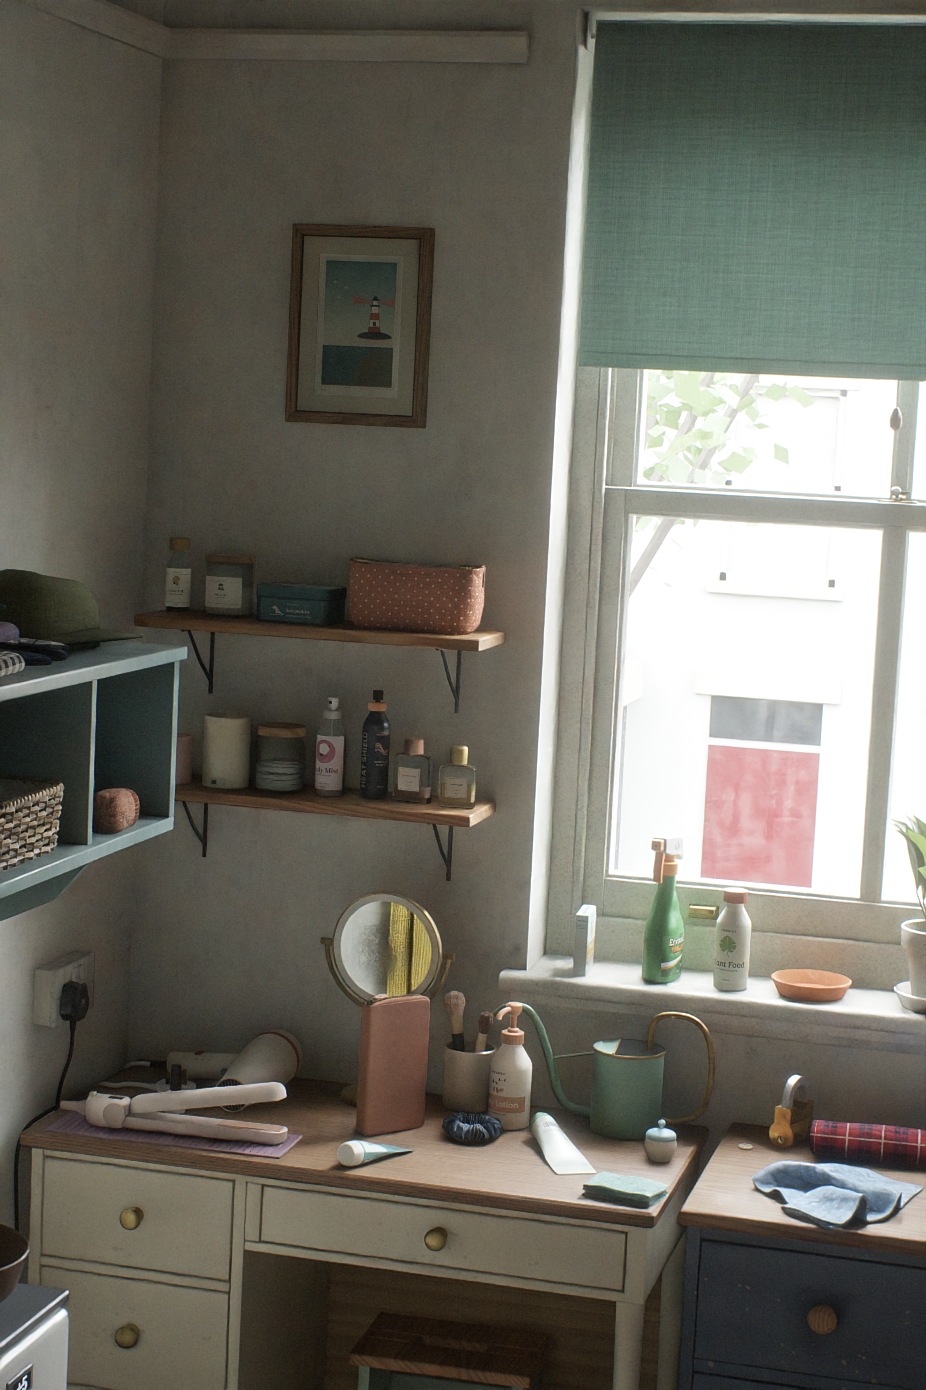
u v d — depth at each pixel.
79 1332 3.618
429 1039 3.924
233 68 3.860
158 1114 3.627
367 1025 3.630
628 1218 3.373
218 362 3.910
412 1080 3.687
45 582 3.254
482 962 3.890
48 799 3.060
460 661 3.849
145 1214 3.574
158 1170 3.570
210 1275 3.557
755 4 3.650
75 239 3.625
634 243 3.766
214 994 4.009
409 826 3.900
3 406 3.435
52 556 3.630
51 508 3.614
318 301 3.844
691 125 3.728
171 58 3.876
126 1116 3.609
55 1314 2.653
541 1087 3.884
